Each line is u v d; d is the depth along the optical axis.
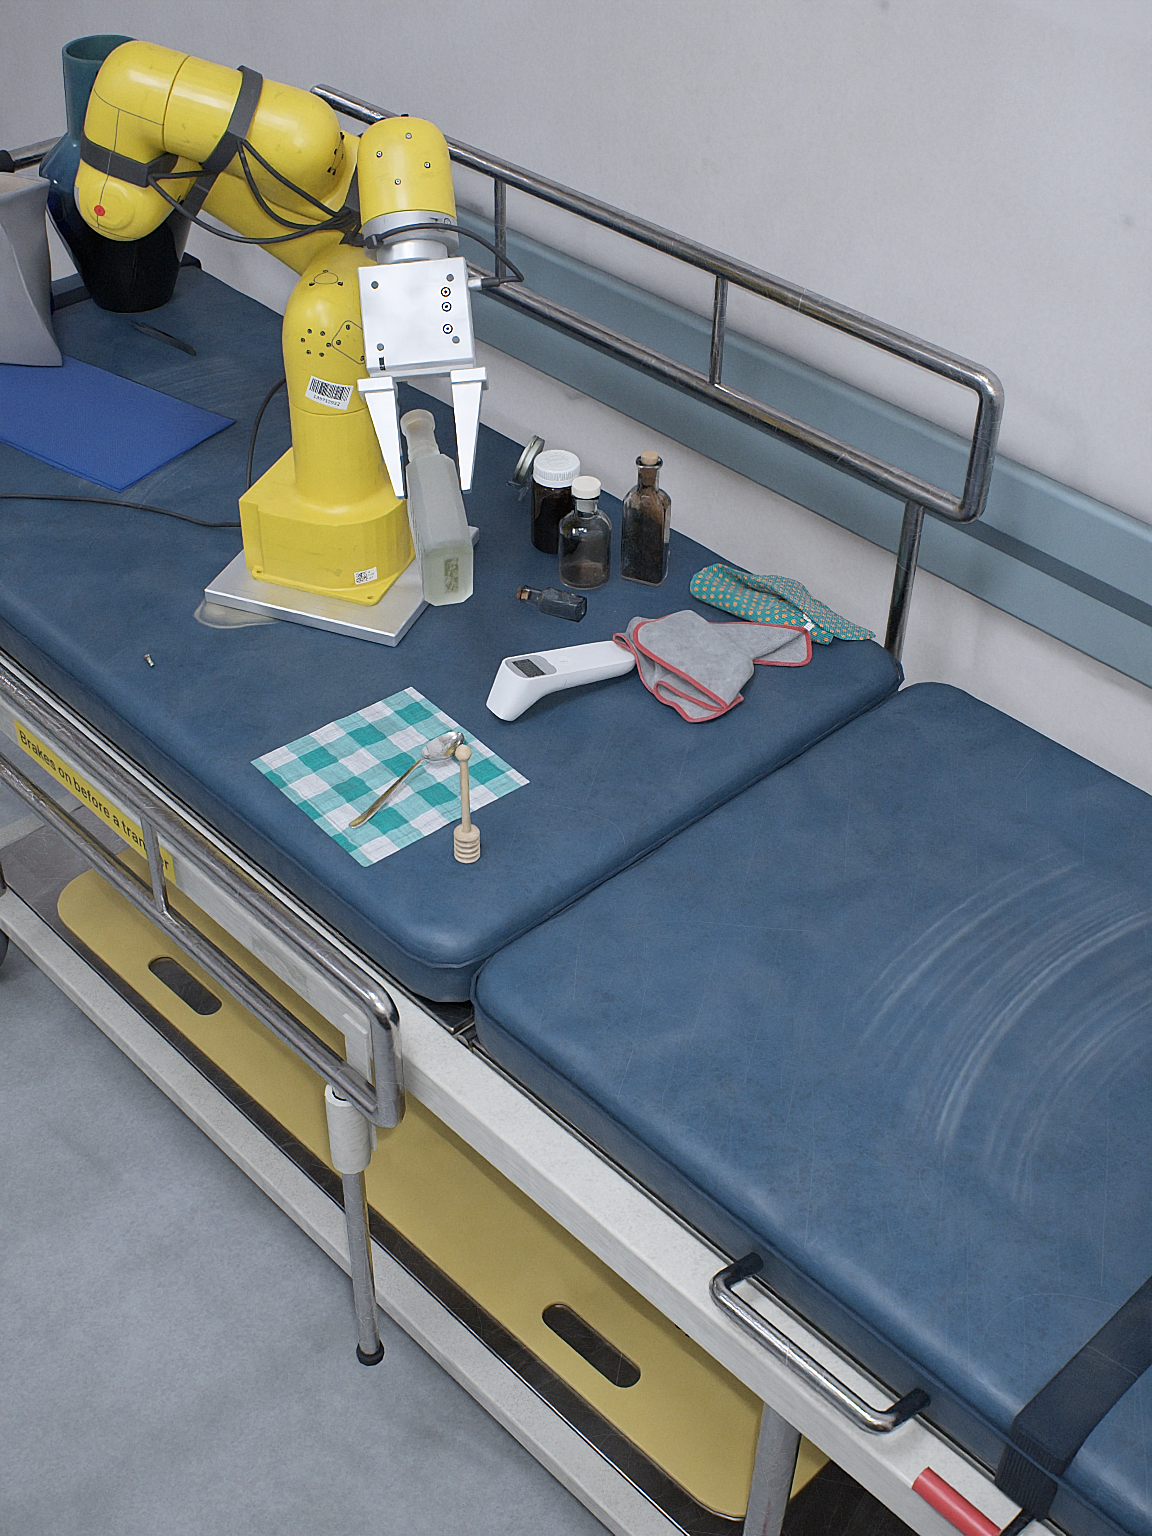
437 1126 1.976
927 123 1.604
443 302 1.476
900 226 1.675
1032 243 1.580
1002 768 1.553
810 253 1.769
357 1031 1.439
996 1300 1.148
